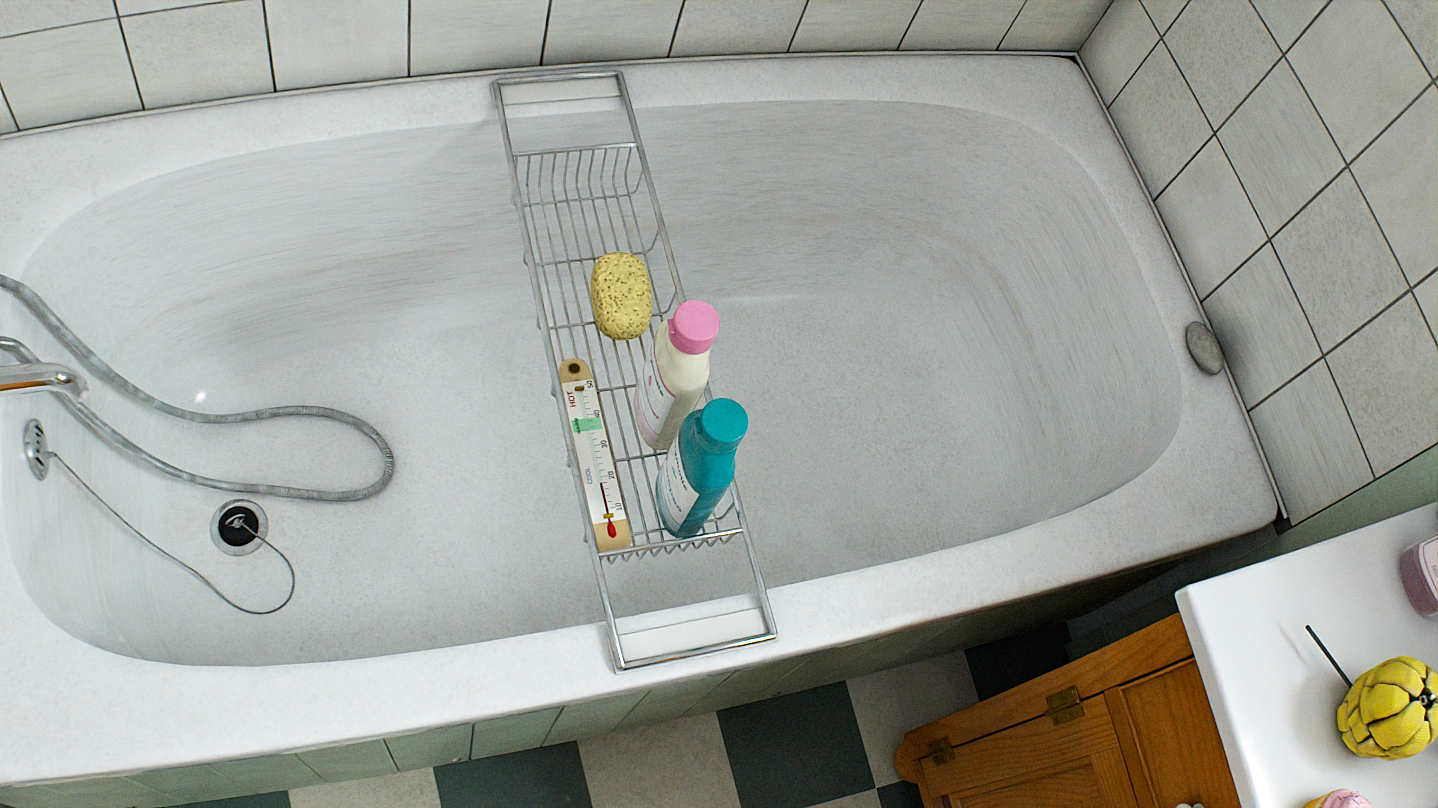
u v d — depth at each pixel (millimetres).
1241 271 1229
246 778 1119
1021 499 1524
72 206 1042
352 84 1173
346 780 1293
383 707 910
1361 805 740
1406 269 987
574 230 1213
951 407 1633
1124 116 1389
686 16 1224
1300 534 1179
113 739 839
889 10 1296
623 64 1267
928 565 1079
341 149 1168
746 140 1357
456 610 1361
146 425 1320
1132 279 1331
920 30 1345
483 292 1493
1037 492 1499
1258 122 1158
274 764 1059
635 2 1182
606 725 1316
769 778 1505
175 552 1295
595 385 1122
